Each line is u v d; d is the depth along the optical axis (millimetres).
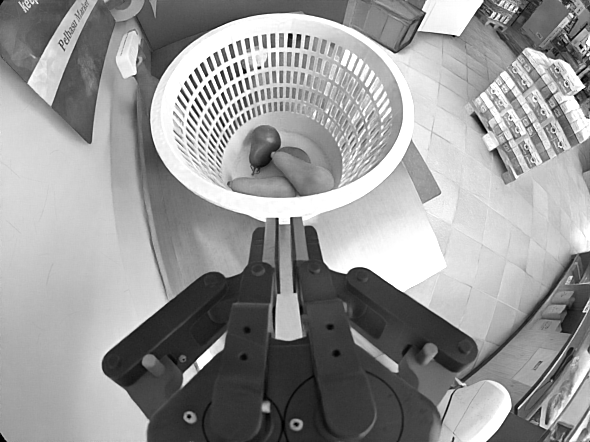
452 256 1404
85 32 171
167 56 562
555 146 970
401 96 236
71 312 142
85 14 160
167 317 71
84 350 138
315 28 271
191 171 202
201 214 467
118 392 150
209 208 470
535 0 2282
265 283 87
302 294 83
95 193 239
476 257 1413
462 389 292
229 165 460
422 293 1342
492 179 1566
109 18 238
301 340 69
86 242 199
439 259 475
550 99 863
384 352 83
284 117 468
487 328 1303
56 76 132
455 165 1557
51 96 130
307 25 269
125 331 213
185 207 468
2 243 83
